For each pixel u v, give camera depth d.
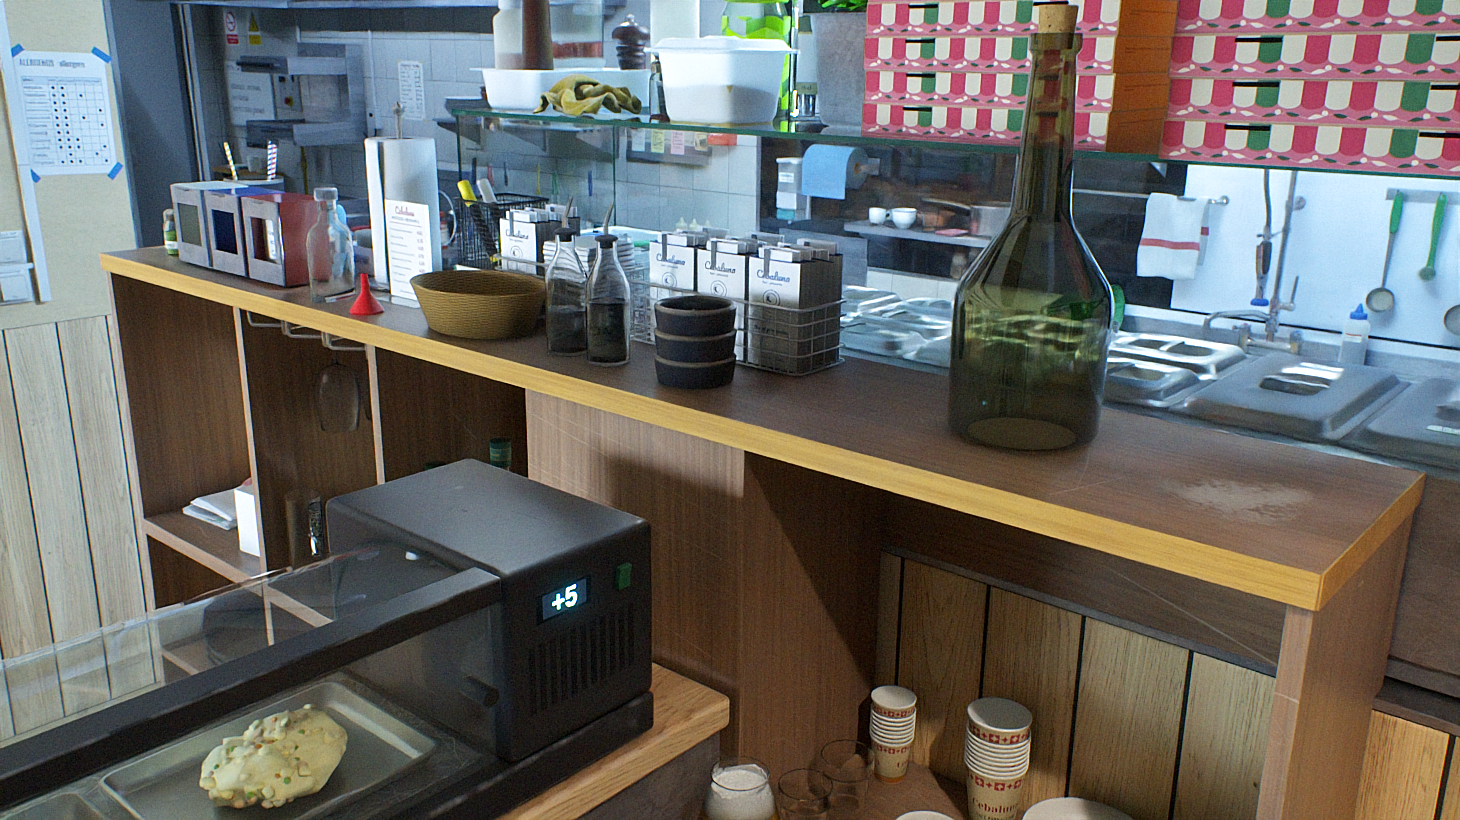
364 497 1.280
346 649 0.978
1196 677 1.332
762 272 1.483
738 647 1.382
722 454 1.335
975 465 1.171
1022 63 1.398
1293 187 3.607
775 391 1.417
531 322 1.663
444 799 1.098
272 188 2.284
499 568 1.110
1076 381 1.182
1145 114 1.420
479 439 1.927
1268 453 1.217
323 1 6.561
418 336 1.662
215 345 2.455
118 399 3.332
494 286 1.775
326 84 6.744
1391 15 1.077
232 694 0.909
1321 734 1.058
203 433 2.472
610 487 1.471
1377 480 1.145
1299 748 1.004
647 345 1.629
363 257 2.091
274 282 1.978
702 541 1.385
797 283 1.453
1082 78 1.359
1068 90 1.155
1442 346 3.522
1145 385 1.406
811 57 1.861
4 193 3.027
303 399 2.105
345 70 6.583
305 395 2.106
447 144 6.334
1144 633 1.361
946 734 1.574
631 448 1.431
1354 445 1.245
